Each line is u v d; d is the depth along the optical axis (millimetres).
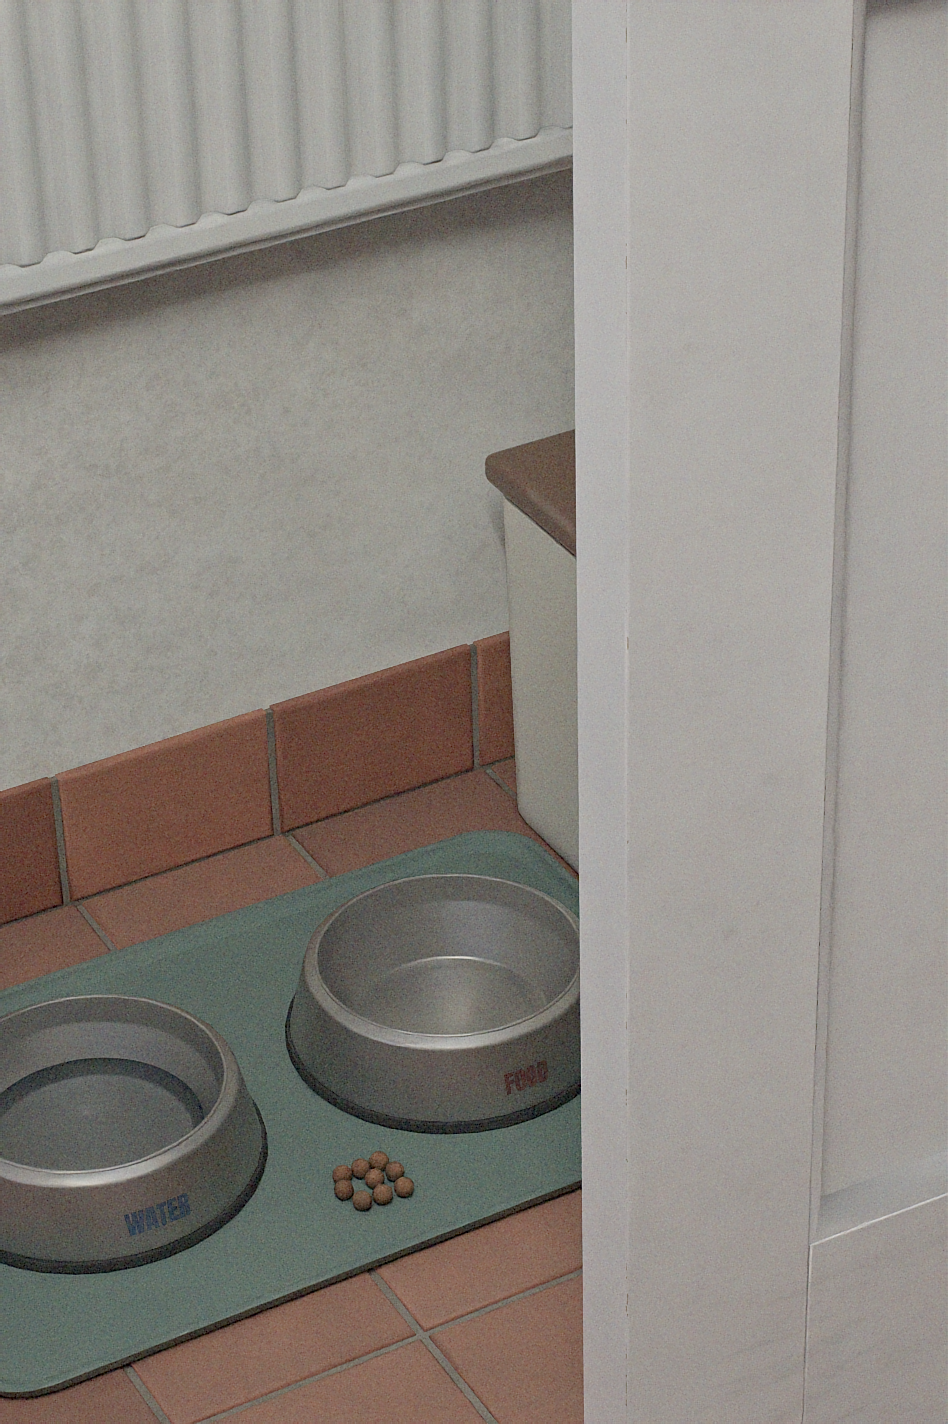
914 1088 1717
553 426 2367
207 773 2348
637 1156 1627
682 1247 1671
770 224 1404
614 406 1425
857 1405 1789
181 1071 2150
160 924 2327
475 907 2261
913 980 1680
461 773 2461
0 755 2272
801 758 1553
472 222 2255
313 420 2268
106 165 2043
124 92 2019
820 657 1529
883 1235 1735
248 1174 2094
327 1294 2030
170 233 2079
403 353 2278
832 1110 1698
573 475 2257
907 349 1490
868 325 1474
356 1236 2064
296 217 2116
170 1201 2044
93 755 2308
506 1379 1970
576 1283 2033
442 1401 1957
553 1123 2144
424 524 2352
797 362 1444
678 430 1433
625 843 1531
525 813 2401
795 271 1421
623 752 1507
